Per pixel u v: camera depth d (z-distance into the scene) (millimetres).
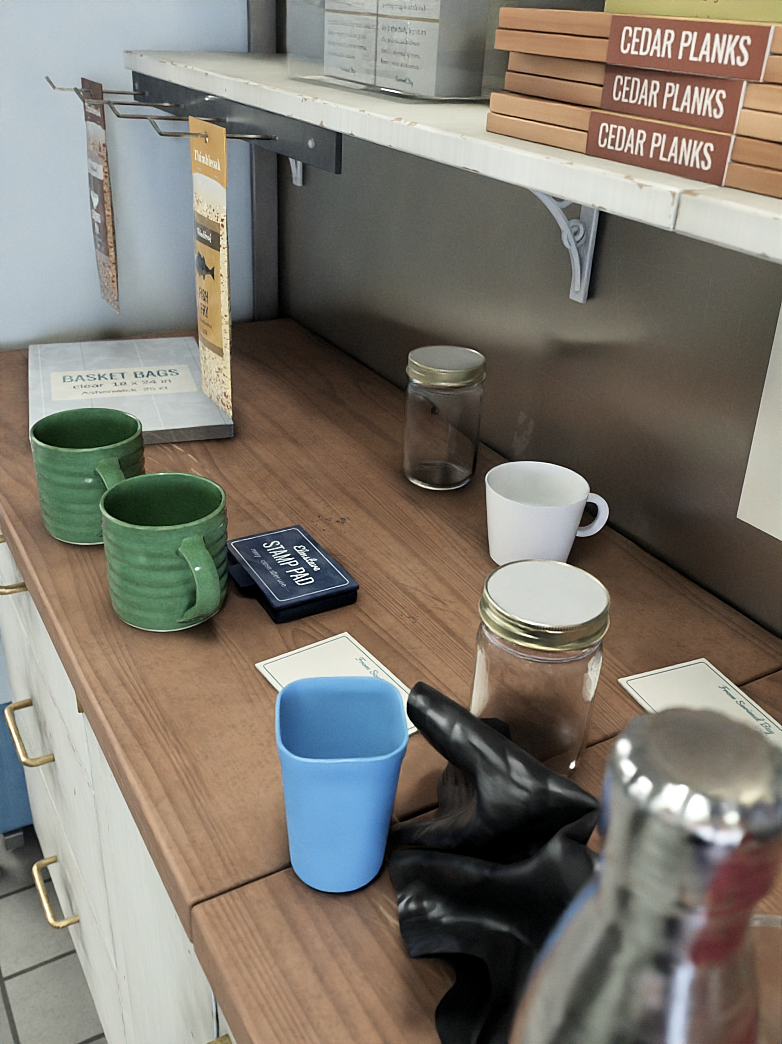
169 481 739
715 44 456
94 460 771
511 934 483
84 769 929
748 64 445
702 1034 243
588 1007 252
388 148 1084
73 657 677
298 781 464
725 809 218
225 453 979
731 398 738
